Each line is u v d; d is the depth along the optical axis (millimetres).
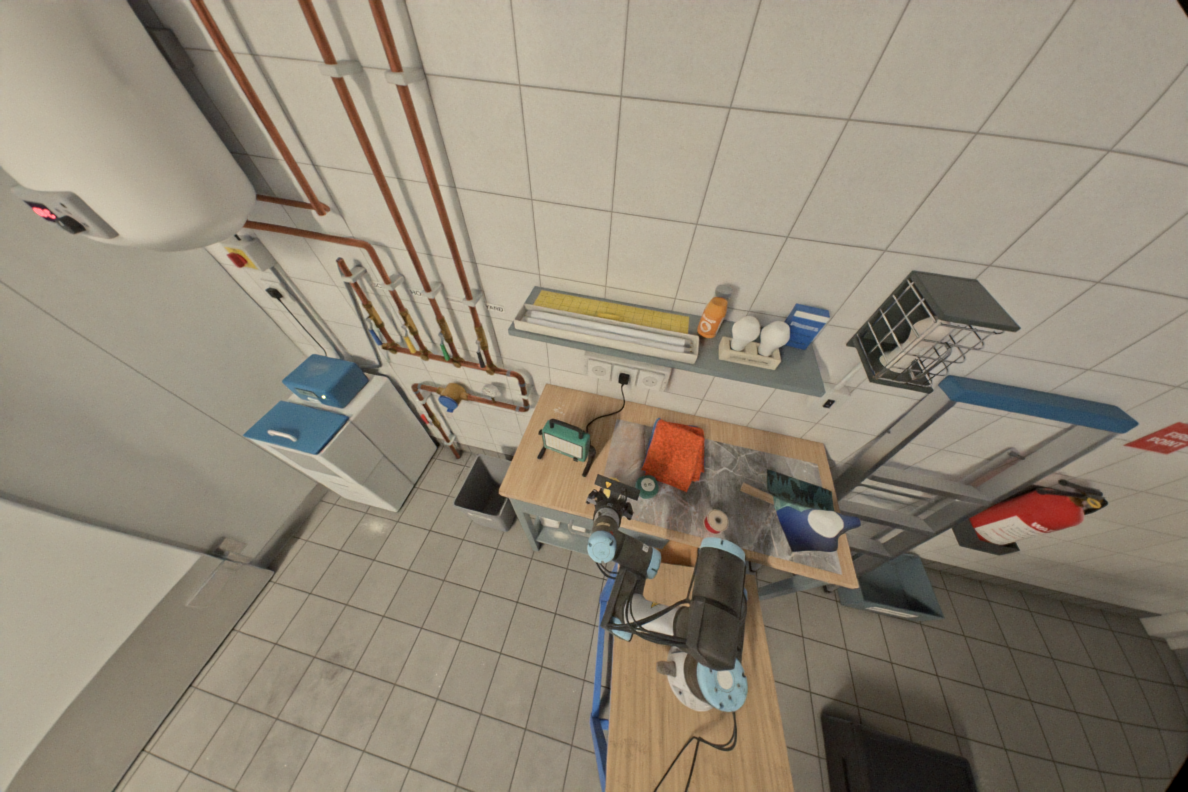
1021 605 1684
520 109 653
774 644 1543
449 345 1189
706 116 594
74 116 576
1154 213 546
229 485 1430
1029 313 713
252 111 785
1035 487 1113
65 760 1042
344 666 1440
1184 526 1087
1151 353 712
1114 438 898
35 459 937
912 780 1121
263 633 1501
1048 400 813
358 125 692
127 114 618
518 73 612
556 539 1589
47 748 997
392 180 830
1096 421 793
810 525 963
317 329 1434
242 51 694
